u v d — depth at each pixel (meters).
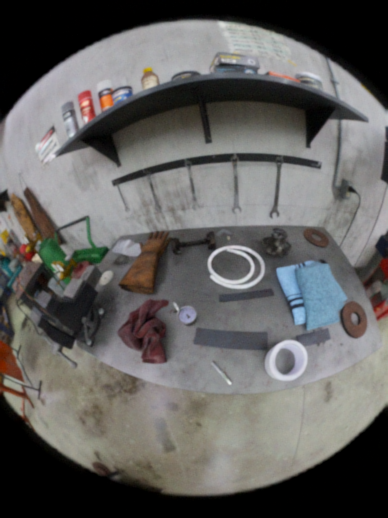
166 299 0.451
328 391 0.441
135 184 0.620
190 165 0.503
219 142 0.448
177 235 0.714
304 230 0.581
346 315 0.255
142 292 0.484
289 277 0.390
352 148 0.248
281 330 0.311
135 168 0.556
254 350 0.292
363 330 0.191
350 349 0.184
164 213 0.738
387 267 0.418
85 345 0.336
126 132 0.416
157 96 0.204
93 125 0.227
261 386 0.219
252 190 0.584
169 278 0.516
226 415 0.589
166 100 0.247
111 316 0.423
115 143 0.451
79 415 0.419
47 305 0.227
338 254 0.437
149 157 0.516
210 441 0.412
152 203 0.698
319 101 0.118
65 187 0.607
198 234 0.689
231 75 0.127
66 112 0.166
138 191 0.649
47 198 0.655
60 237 0.991
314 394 0.491
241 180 0.559
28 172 0.428
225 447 0.346
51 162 0.445
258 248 0.553
